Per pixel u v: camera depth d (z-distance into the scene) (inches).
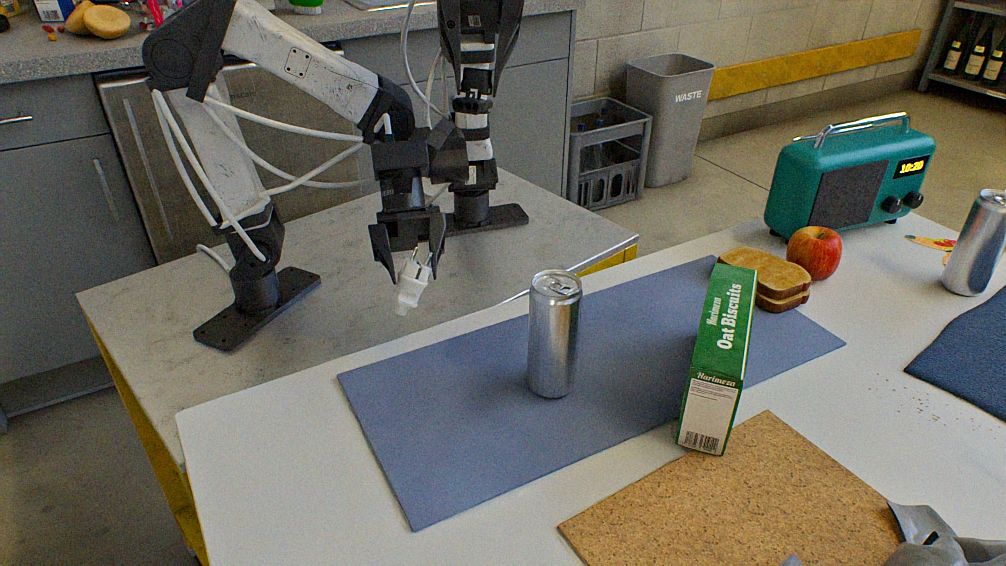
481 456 27.75
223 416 29.90
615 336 34.40
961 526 25.25
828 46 138.05
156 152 60.88
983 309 36.44
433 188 52.47
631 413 29.83
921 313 36.47
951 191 115.27
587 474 27.25
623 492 26.25
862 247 42.28
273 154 66.38
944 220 106.60
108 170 61.05
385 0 83.63
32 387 69.92
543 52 78.06
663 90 105.21
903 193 42.65
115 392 73.39
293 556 24.13
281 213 69.89
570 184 102.91
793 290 36.14
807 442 28.44
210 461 27.76
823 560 23.82
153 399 32.88
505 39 26.65
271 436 28.92
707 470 27.17
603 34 108.70
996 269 40.18
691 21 116.64
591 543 24.36
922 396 31.08
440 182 35.85
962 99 155.33
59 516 60.08
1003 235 35.34
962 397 30.90
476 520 25.41
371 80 32.45
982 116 145.99
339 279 41.75
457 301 39.82
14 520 59.72
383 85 32.70
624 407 30.14
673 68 115.87
